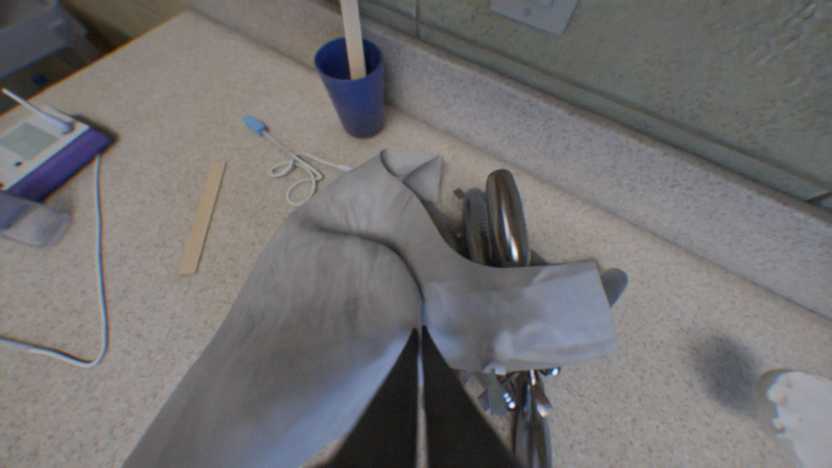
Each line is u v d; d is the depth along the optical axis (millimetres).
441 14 263
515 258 185
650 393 248
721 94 200
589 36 215
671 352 264
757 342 270
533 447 207
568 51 231
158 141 348
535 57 249
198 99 380
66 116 323
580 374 253
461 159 352
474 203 242
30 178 290
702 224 271
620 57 215
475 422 77
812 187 215
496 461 63
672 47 194
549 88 264
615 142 251
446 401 87
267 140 354
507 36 247
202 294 271
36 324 255
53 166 301
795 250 242
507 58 263
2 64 501
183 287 274
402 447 68
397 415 81
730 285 294
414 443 73
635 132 247
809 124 188
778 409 185
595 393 247
